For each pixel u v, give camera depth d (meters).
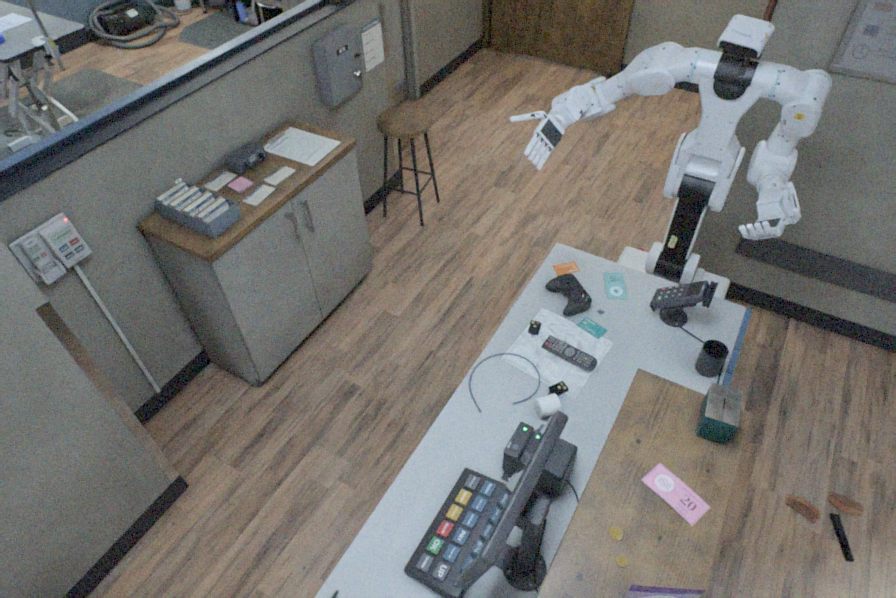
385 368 2.926
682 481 1.326
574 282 1.983
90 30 5.599
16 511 1.832
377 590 1.367
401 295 3.269
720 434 1.364
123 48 5.527
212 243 2.228
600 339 1.869
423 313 3.174
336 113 3.150
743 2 4.219
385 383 2.864
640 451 1.379
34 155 1.980
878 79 2.238
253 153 2.544
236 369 2.849
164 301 2.581
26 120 4.181
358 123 3.351
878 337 2.936
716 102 1.888
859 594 2.181
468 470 1.543
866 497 2.435
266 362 2.740
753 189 2.774
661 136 4.341
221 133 2.527
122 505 2.221
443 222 3.699
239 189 2.444
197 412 2.768
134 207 2.286
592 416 1.677
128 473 2.189
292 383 2.873
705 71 1.837
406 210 3.788
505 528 1.034
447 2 4.645
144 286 2.459
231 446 2.642
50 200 1.996
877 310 2.851
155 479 2.328
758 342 3.002
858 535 2.329
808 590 2.193
